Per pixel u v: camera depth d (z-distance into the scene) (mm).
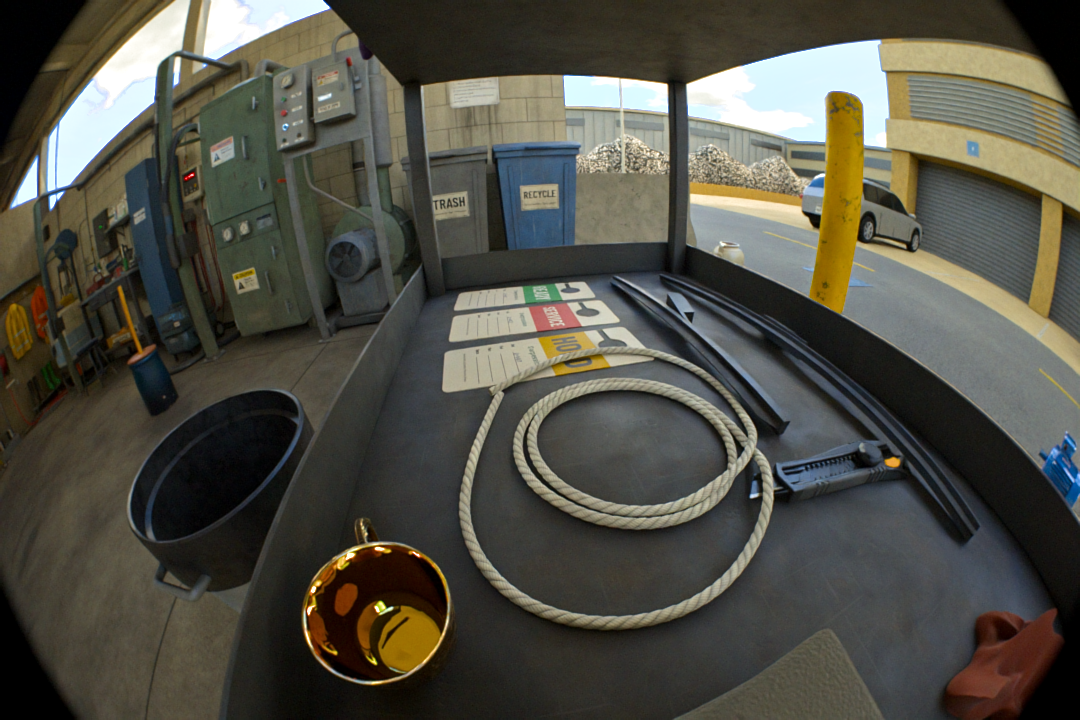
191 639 382
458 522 203
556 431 276
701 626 134
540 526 199
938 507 143
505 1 216
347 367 1564
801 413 267
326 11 1485
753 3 168
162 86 797
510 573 172
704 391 310
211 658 367
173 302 1939
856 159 567
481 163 1929
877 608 108
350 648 113
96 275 1558
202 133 1155
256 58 1509
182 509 418
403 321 427
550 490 216
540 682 118
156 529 307
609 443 260
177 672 283
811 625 117
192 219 1960
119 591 363
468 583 166
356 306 1993
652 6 219
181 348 1803
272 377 1523
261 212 1545
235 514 308
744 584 149
